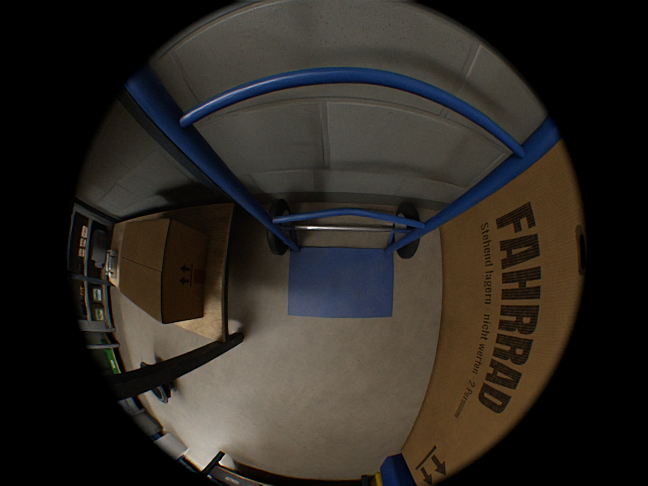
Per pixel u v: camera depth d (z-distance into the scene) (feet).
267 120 0.990
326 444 1.615
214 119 0.864
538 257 0.550
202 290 1.657
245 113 0.886
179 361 0.836
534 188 0.527
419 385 1.844
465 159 1.129
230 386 1.911
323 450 1.563
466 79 0.380
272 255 2.311
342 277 2.205
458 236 1.810
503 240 1.015
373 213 1.162
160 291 1.010
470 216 1.543
